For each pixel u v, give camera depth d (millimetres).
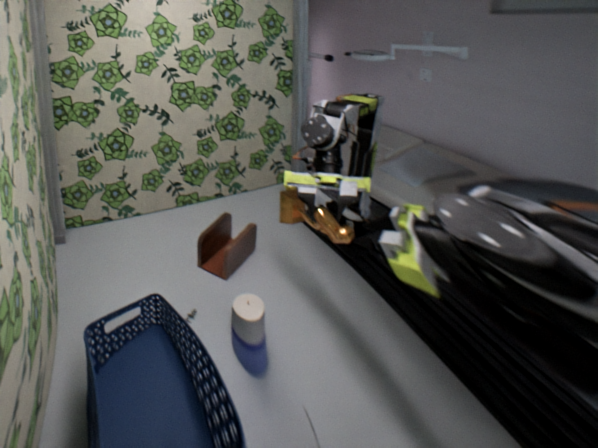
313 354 704
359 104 791
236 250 919
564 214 500
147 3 1151
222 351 696
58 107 1113
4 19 593
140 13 1149
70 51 1102
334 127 713
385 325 769
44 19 1042
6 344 360
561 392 751
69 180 1152
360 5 2436
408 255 494
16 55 695
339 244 925
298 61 1300
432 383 723
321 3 2818
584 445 711
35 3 1028
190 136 1255
